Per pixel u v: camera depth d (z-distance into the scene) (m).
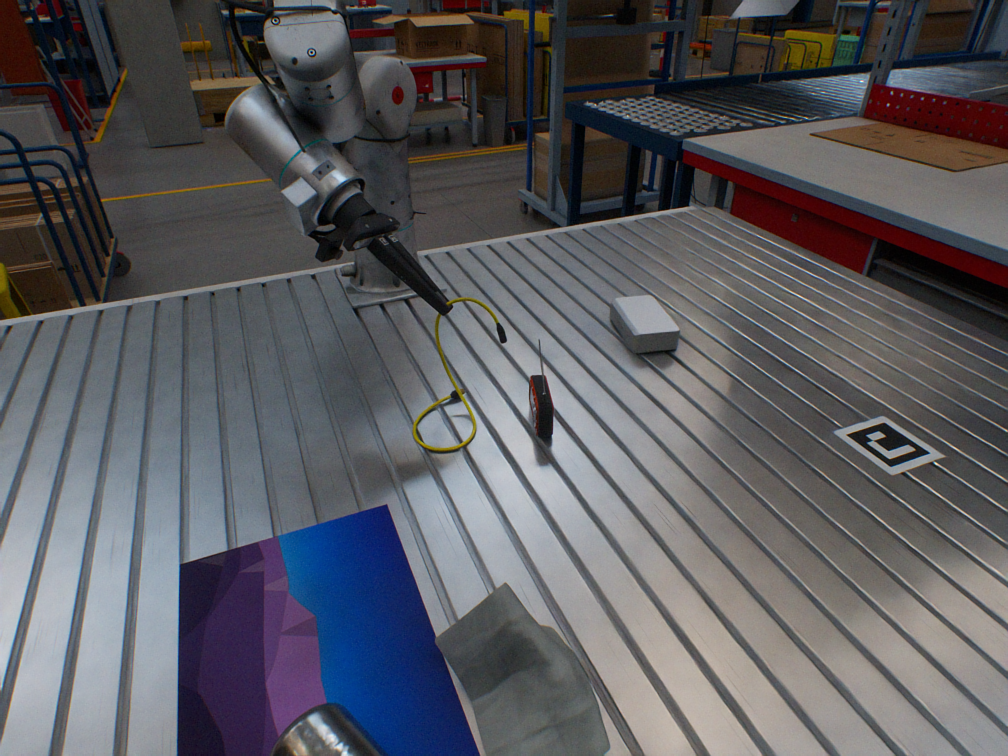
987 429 0.897
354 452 0.872
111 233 3.290
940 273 1.460
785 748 0.540
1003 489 0.797
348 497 0.799
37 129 4.737
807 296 1.253
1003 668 0.600
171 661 0.614
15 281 2.392
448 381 1.016
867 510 0.771
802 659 0.608
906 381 1.000
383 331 1.156
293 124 0.866
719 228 1.574
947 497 0.786
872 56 4.521
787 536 0.737
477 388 0.999
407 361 1.068
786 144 1.956
